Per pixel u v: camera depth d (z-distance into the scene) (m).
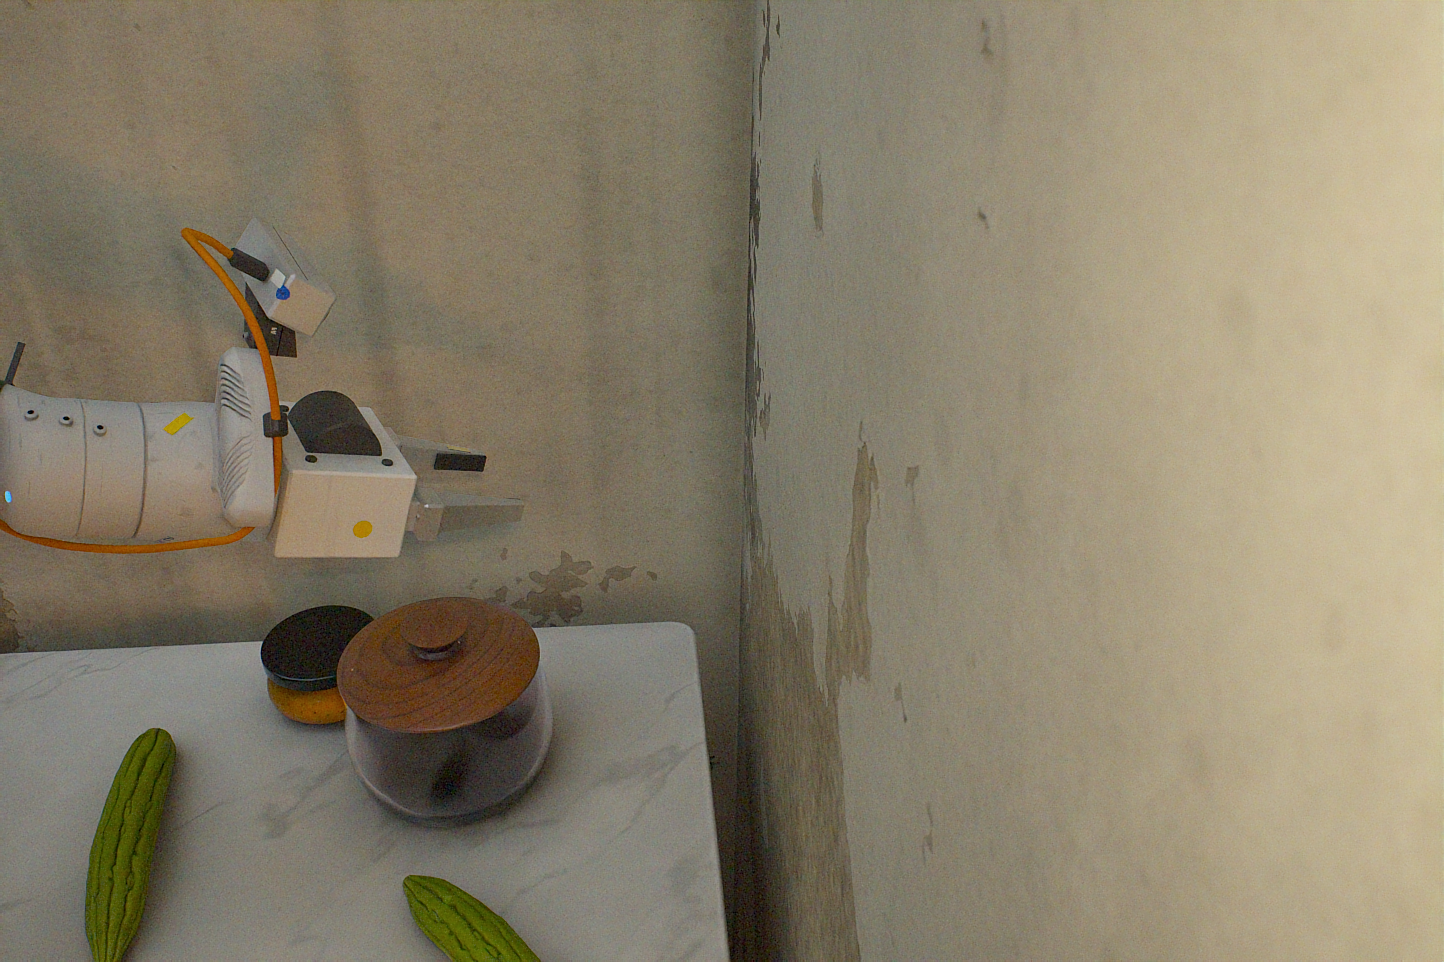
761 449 0.850
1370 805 0.161
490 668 0.817
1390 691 0.155
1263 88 0.180
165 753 0.862
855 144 0.481
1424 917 0.151
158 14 0.767
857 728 0.526
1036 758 0.293
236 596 1.014
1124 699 0.239
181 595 1.009
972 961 0.357
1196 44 0.200
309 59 0.789
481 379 0.923
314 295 0.605
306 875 0.812
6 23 0.763
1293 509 0.176
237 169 0.823
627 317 0.906
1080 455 0.257
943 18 0.349
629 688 0.958
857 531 0.508
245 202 0.836
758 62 0.782
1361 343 0.158
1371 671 0.159
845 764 0.560
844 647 0.550
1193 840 0.212
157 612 1.016
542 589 1.036
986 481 0.324
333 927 0.779
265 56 0.786
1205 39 0.197
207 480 0.633
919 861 0.420
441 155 0.829
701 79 0.816
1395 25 0.149
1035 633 0.290
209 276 0.862
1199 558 0.205
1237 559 0.193
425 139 0.823
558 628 1.015
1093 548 0.252
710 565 1.036
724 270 0.892
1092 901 0.260
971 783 0.351
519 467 0.968
